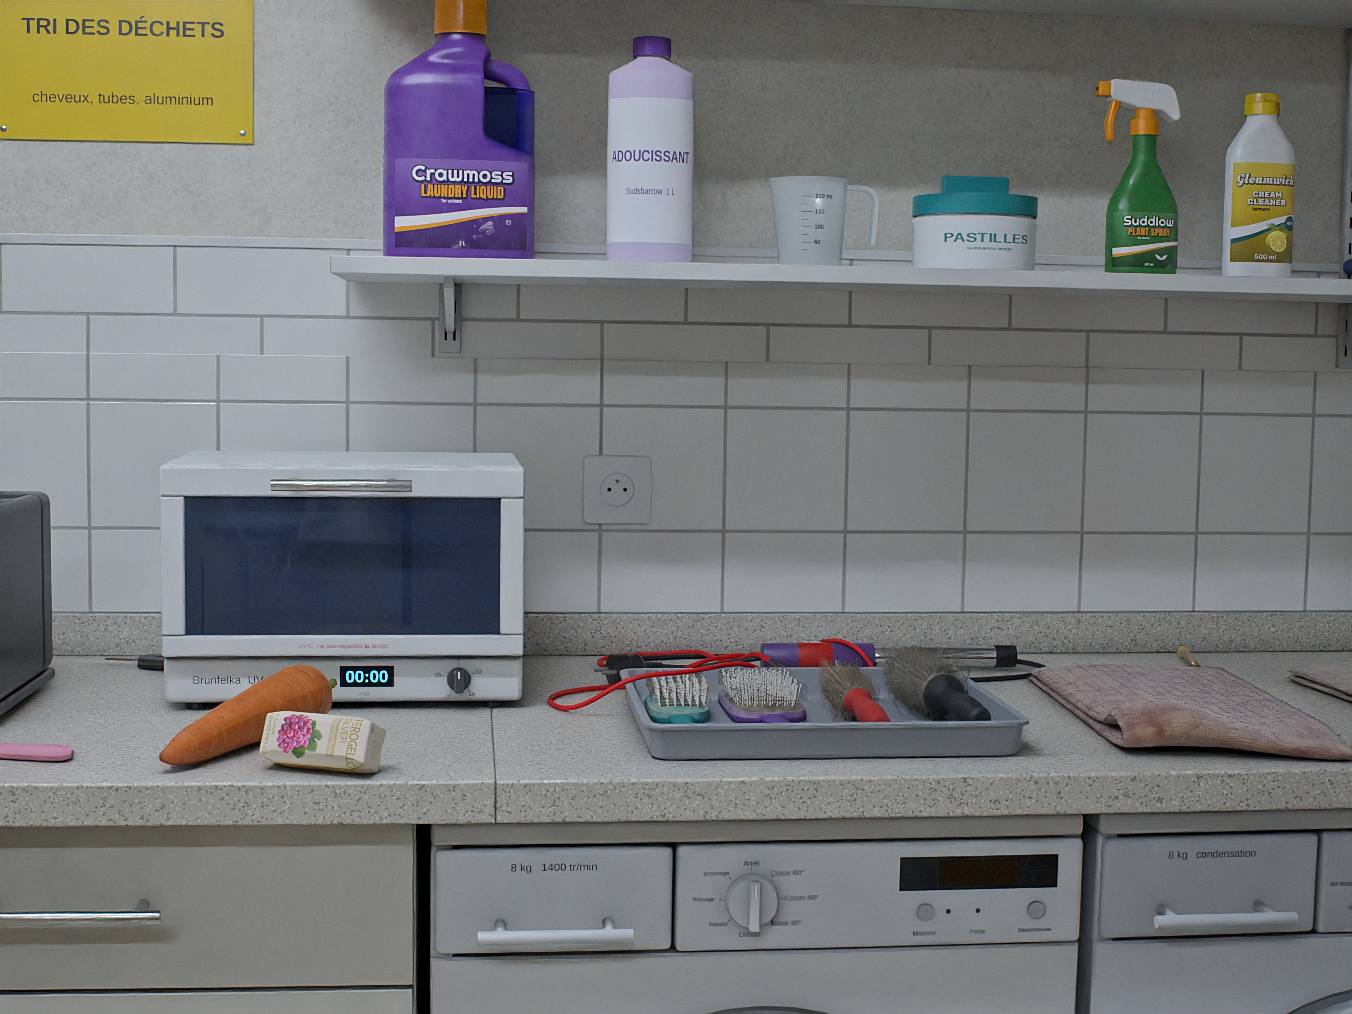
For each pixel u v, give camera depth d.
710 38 2.167
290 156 2.123
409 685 1.854
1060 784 1.623
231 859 1.589
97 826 1.530
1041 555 2.263
